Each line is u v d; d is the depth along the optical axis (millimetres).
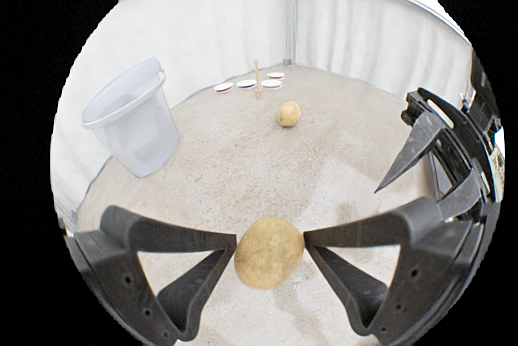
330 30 468
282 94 377
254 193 180
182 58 315
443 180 133
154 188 178
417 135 62
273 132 260
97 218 105
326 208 164
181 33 245
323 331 62
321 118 293
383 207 157
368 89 478
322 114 305
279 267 55
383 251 118
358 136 256
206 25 279
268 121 284
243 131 264
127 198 158
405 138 262
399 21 197
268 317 81
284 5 427
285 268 56
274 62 668
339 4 309
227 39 391
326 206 166
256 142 242
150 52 198
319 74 556
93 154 161
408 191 169
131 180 185
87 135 121
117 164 214
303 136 252
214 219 155
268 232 65
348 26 396
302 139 247
